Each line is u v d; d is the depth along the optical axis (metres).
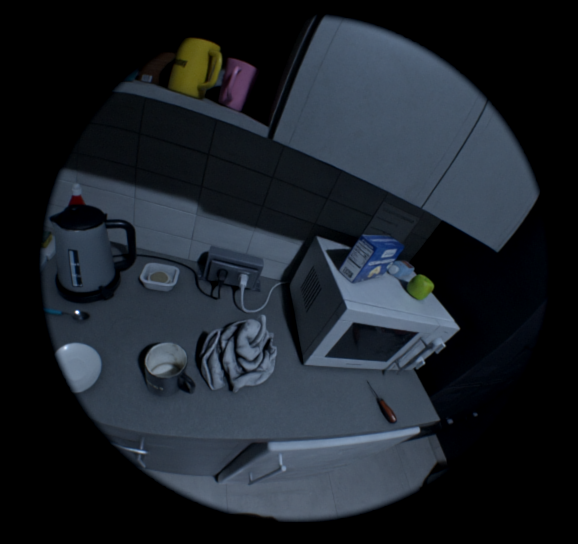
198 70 0.337
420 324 0.610
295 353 0.686
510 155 0.442
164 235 0.763
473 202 0.513
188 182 0.671
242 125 0.375
